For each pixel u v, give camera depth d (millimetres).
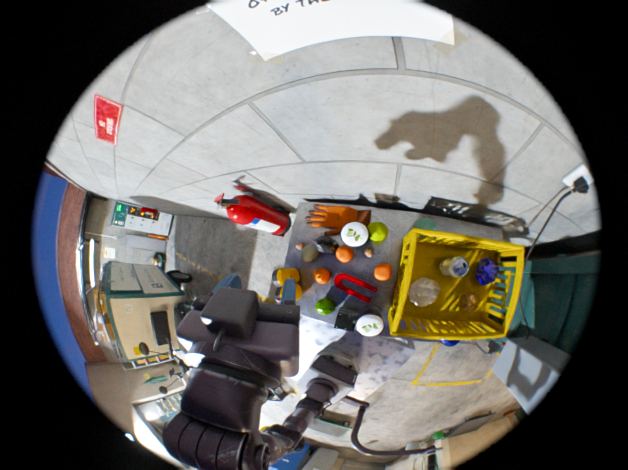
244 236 1903
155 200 1239
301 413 224
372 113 171
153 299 1112
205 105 157
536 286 252
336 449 809
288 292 150
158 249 2855
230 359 63
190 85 98
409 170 299
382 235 468
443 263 393
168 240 2988
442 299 412
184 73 68
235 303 92
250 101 166
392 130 196
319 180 469
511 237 398
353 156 306
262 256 1756
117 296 689
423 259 459
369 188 453
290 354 80
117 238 1829
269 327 99
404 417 790
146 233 2607
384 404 964
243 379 61
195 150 318
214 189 701
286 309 120
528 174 100
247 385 57
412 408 813
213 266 2078
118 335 560
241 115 201
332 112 187
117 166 305
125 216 1779
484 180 208
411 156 249
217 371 58
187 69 62
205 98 140
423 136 183
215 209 1368
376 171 346
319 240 460
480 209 331
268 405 1442
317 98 160
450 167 230
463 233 422
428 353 985
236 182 576
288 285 162
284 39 52
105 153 168
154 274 1617
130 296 841
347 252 518
